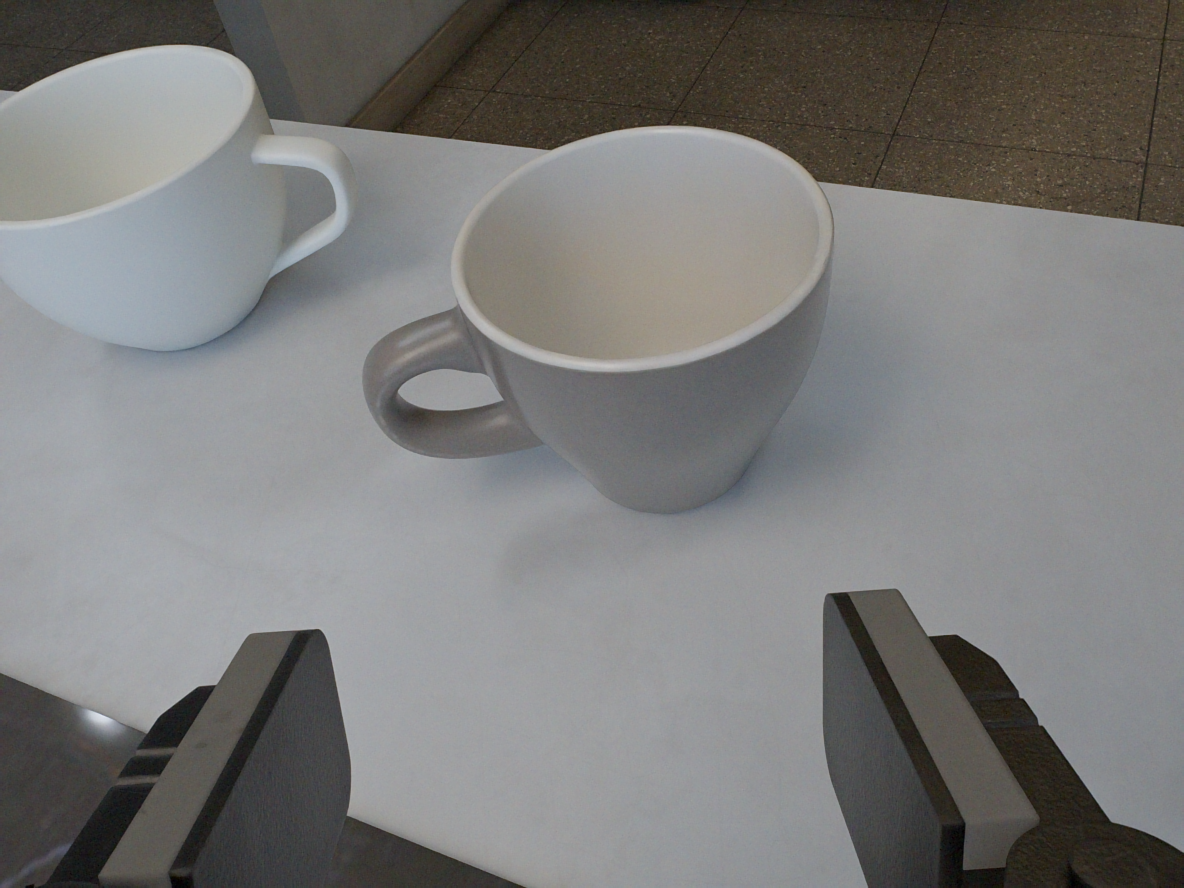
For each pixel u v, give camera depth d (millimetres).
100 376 330
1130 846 61
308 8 1716
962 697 82
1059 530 241
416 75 2016
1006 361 279
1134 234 305
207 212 284
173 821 75
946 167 1669
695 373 195
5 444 315
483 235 236
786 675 227
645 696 229
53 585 274
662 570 250
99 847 79
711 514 259
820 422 274
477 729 229
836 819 205
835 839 202
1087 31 1879
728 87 1921
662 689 229
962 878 70
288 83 1723
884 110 1800
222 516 282
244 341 331
